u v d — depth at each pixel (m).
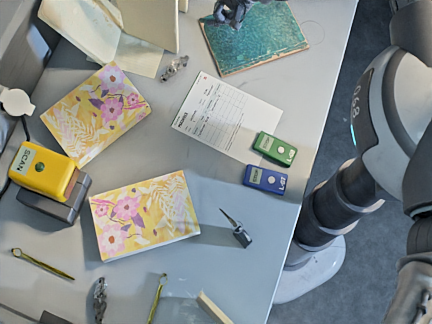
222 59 1.046
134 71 1.033
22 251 0.903
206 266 0.917
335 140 2.047
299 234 1.259
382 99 0.589
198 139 0.994
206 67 1.047
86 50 0.967
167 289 0.899
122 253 0.871
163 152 0.981
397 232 1.939
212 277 0.911
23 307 0.871
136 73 1.032
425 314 0.469
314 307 1.829
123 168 0.966
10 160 0.957
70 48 1.043
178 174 0.939
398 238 1.931
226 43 1.058
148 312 0.884
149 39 1.043
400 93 0.576
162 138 0.990
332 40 1.088
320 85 1.050
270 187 0.957
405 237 1.934
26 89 0.977
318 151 2.027
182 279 0.906
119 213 0.904
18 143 0.969
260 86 1.040
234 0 0.764
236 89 1.034
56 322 0.823
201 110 1.014
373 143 0.598
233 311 0.894
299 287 1.593
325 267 1.618
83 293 0.887
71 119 0.952
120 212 0.905
